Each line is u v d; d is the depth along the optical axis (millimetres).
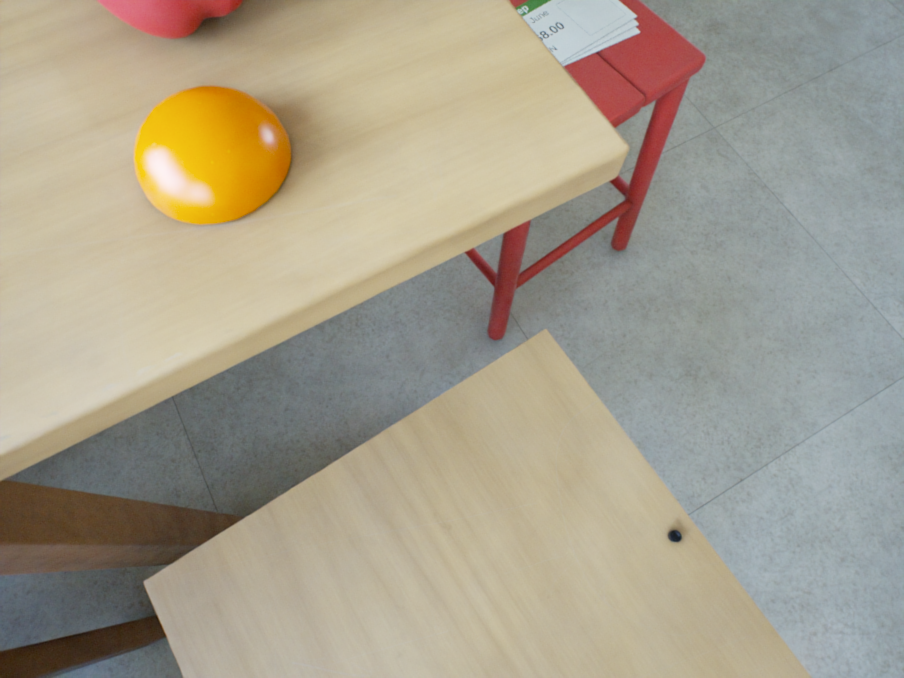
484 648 437
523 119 245
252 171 218
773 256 1066
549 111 246
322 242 223
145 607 855
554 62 256
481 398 508
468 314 1025
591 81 638
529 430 497
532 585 453
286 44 260
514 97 249
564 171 235
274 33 263
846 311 1025
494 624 443
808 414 958
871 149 1154
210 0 241
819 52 1248
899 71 1228
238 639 439
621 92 632
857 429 948
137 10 231
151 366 203
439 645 438
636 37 662
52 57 258
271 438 946
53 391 201
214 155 211
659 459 932
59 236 224
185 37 262
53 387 202
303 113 246
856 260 1062
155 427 953
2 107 247
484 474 484
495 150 239
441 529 468
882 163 1141
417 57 257
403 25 265
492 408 505
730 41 1260
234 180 215
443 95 250
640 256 1067
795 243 1076
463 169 235
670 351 999
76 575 871
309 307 216
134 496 913
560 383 513
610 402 967
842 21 1281
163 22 238
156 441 945
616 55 652
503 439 495
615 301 1034
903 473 922
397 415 960
